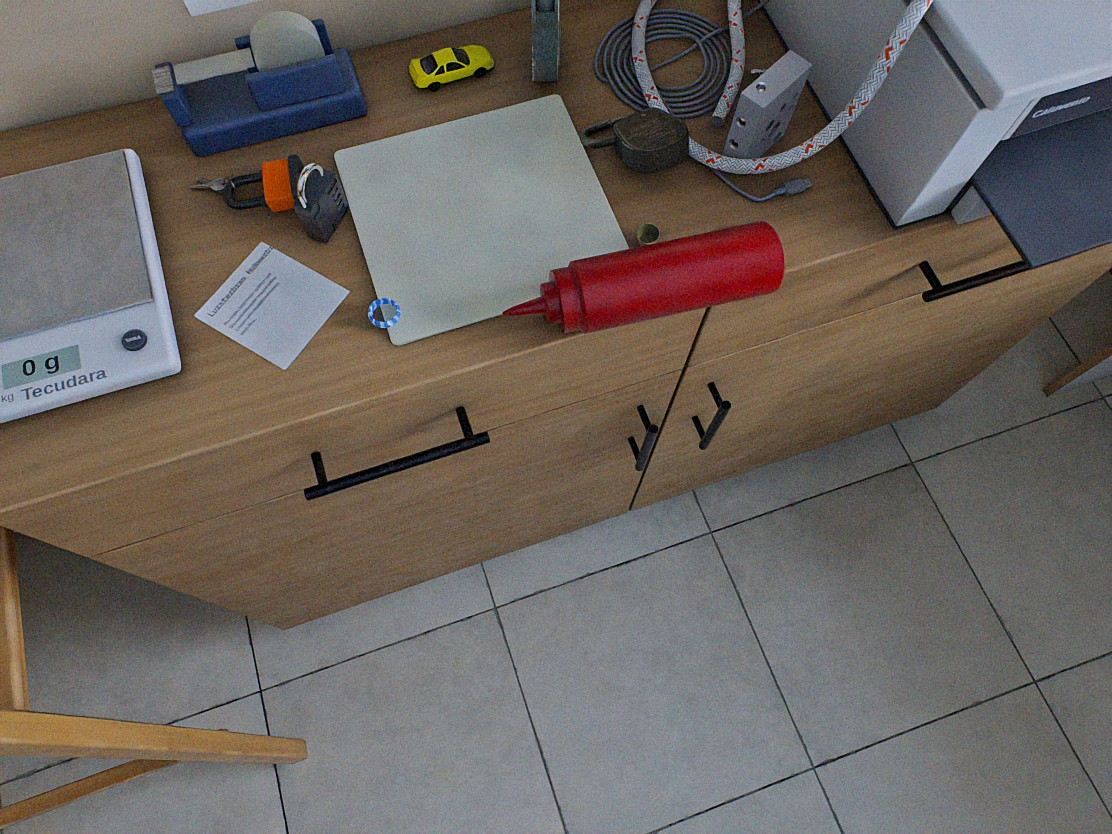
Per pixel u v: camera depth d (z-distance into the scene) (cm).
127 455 55.3
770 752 122.4
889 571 133.2
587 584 131.8
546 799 119.6
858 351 91.0
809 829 118.6
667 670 126.8
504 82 68.4
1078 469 140.4
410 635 128.4
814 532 135.6
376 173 64.2
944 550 134.7
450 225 62.4
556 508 109.7
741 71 67.3
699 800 119.8
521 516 107.2
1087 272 93.3
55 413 56.4
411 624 129.1
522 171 64.5
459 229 62.3
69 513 60.2
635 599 131.0
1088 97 54.2
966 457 141.1
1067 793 120.9
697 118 67.2
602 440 88.7
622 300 55.1
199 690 125.0
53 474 54.7
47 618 128.9
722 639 128.7
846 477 139.4
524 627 129.1
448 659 127.1
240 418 56.4
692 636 128.8
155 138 65.7
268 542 81.6
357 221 62.5
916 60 54.9
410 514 89.4
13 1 57.8
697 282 55.6
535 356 59.8
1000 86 49.1
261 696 124.9
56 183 60.8
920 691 126.1
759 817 119.1
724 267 55.6
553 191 63.8
